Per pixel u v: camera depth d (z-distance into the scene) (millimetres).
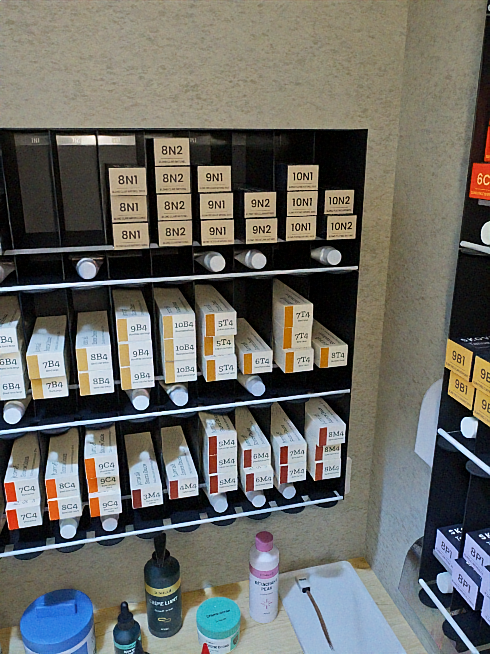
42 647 869
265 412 886
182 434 950
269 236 730
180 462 866
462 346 506
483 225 502
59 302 867
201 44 810
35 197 812
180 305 781
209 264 741
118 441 966
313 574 1149
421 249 893
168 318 738
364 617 1043
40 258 840
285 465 859
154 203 713
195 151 851
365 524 1177
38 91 774
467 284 517
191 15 795
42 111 783
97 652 974
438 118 820
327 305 897
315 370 923
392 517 1063
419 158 877
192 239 715
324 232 758
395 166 947
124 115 812
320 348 810
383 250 990
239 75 837
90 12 761
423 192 874
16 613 1021
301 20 836
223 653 967
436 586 617
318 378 892
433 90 826
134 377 746
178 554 1075
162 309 762
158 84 811
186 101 828
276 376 900
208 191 708
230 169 707
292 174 720
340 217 750
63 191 819
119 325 726
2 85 760
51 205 821
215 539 1087
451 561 579
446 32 785
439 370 872
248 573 1135
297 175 723
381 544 1117
